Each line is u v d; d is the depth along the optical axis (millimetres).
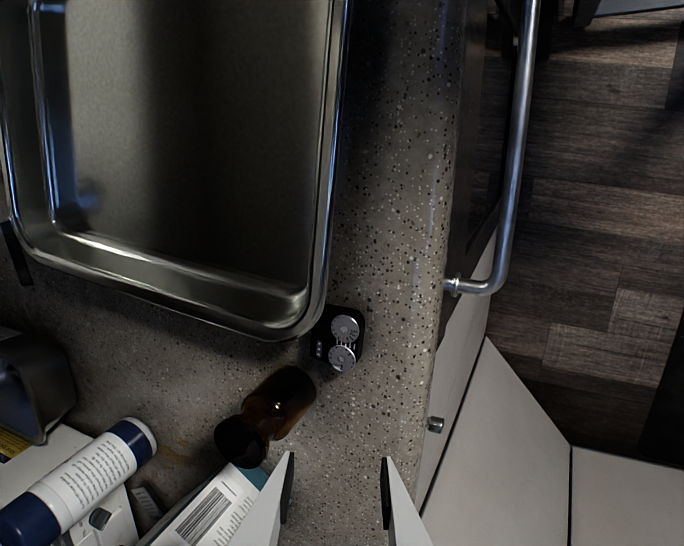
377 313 342
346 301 349
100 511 515
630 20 912
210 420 455
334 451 404
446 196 306
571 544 892
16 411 539
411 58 276
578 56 977
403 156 298
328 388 383
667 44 900
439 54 270
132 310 448
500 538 745
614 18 923
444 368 589
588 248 1104
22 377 459
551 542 848
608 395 1196
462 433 846
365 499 409
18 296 529
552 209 1109
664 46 903
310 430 406
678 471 1074
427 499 682
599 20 936
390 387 359
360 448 391
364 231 326
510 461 911
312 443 411
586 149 1035
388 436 375
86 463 433
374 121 298
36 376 478
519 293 1209
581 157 1045
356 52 287
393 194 309
